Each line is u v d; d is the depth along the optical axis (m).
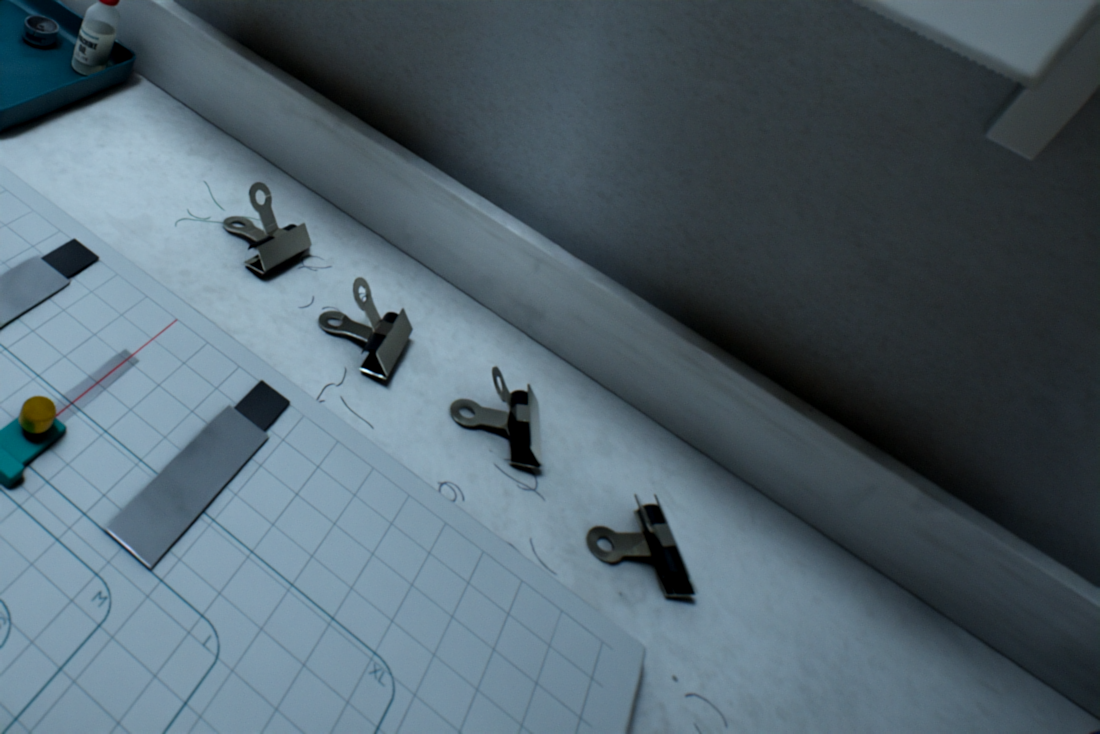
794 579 0.505
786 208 0.538
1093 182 0.467
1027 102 0.459
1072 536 0.515
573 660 0.397
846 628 0.489
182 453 0.409
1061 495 0.512
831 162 0.521
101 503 0.378
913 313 0.522
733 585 0.486
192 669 0.337
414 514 0.430
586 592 0.448
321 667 0.355
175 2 0.674
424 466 0.477
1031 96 0.458
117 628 0.340
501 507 0.473
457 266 0.608
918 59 0.488
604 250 0.596
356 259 0.600
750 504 0.542
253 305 0.530
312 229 0.609
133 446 0.406
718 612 0.467
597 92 0.571
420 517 0.430
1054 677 0.504
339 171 0.630
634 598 0.456
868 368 0.541
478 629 0.392
